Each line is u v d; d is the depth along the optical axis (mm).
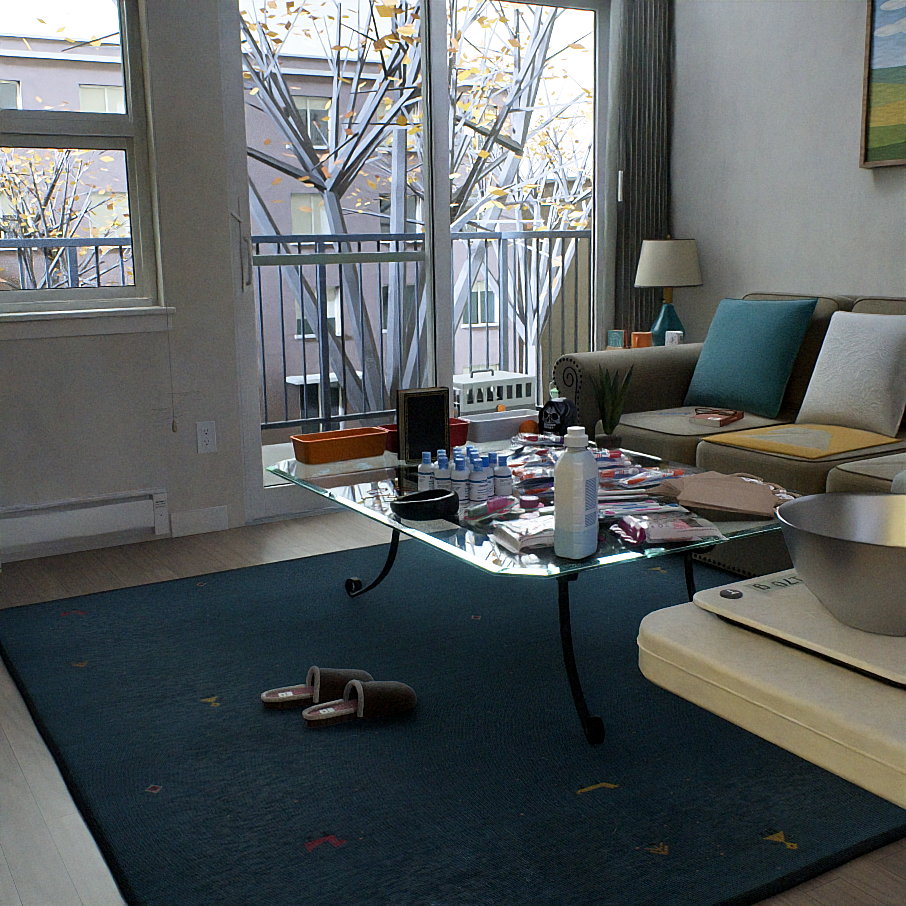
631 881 1801
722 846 1899
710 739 2310
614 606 3146
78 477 3790
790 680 762
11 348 3617
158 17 3697
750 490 2607
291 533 4015
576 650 2818
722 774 2160
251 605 3209
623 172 4625
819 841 1907
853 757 696
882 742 676
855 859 1872
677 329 4587
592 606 3150
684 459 3504
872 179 3911
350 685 2465
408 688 2488
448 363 4522
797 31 4122
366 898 1773
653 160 4694
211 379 3978
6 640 2944
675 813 2017
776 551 3219
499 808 2046
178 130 3786
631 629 2961
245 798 2098
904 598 753
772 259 4348
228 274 3952
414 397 3047
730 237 4527
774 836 1926
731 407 3883
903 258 3838
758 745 2279
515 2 4504
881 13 3779
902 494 884
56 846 1955
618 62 4528
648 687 2580
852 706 719
